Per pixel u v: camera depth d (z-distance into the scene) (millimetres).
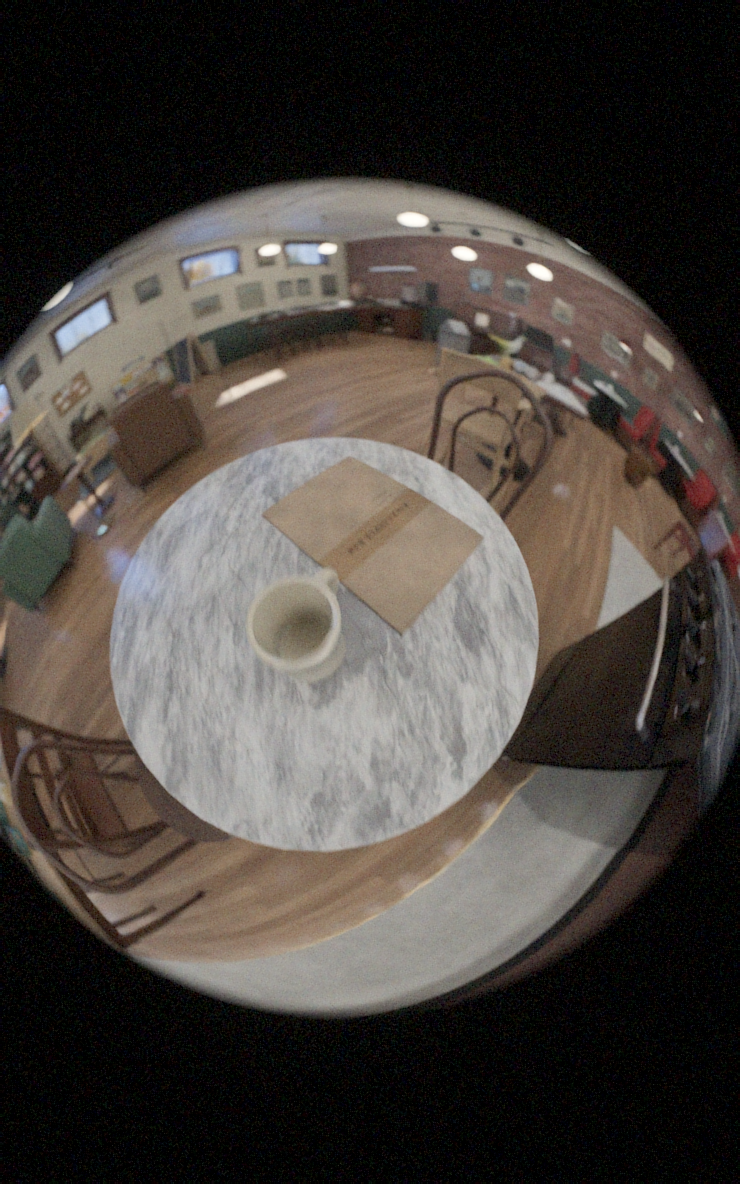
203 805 226
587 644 697
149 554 405
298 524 395
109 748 419
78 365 1360
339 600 339
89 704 965
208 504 445
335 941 421
